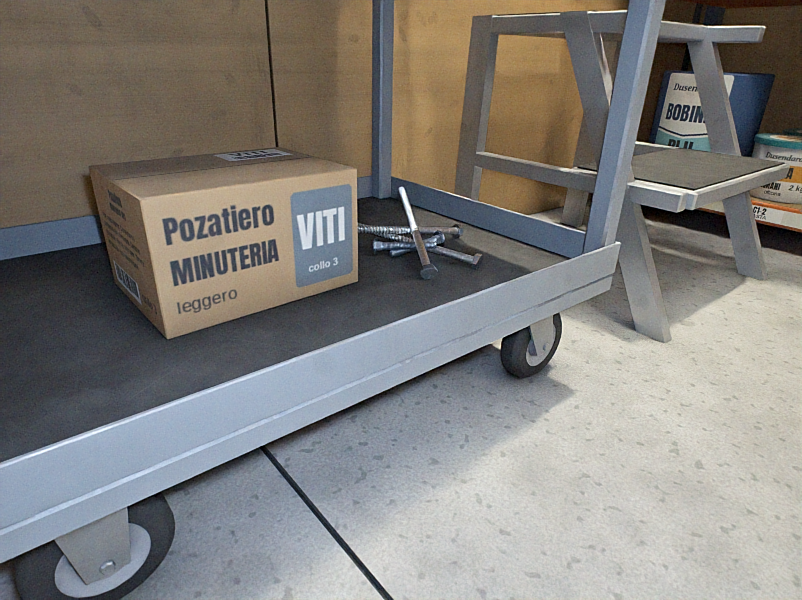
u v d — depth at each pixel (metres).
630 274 0.779
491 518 0.467
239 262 0.452
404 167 1.043
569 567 0.424
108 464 0.287
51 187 0.678
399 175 1.042
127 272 0.476
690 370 0.699
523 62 1.155
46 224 0.600
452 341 0.451
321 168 0.496
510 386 0.655
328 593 0.398
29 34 0.612
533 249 0.661
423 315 0.412
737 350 0.751
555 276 0.520
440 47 0.997
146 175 0.450
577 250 0.627
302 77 0.842
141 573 0.387
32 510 0.269
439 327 0.431
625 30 0.495
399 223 0.748
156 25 0.689
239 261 0.452
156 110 0.724
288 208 0.466
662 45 1.493
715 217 1.394
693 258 1.099
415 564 0.423
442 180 1.123
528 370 0.654
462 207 0.759
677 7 1.474
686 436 0.576
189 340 0.434
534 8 1.119
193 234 0.417
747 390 0.660
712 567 0.427
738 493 0.502
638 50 0.491
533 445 0.556
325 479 0.504
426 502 0.482
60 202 0.690
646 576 0.418
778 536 0.457
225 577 0.408
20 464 0.257
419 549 0.436
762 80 1.170
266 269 0.473
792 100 1.447
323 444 0.549
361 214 0.785
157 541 0.386
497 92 1.136
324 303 0.504
